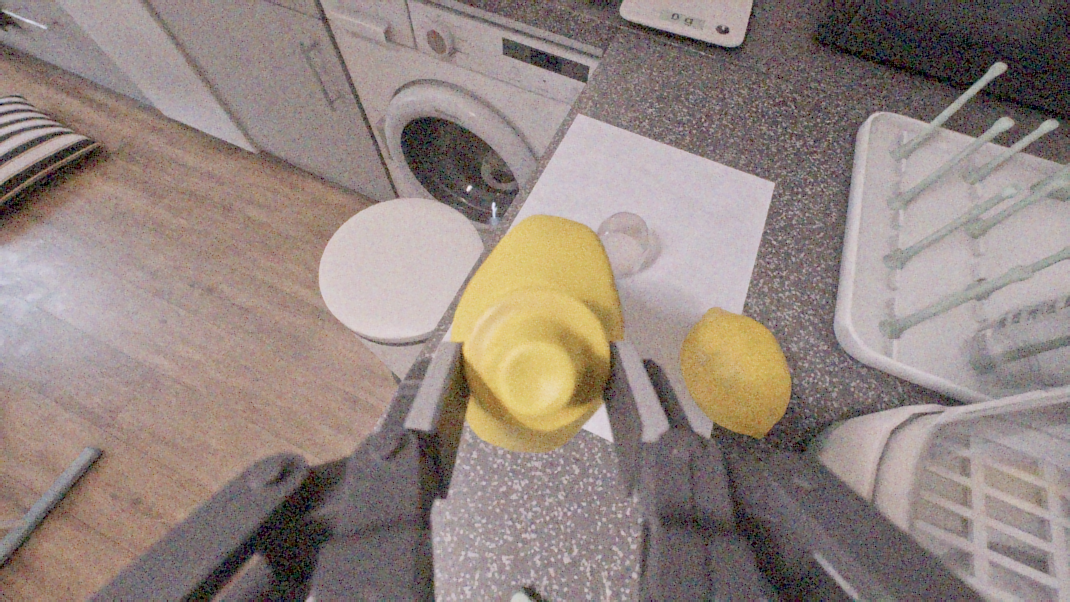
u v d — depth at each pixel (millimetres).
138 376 1214
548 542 289
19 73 1730
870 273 394
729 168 450
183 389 1204
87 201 1470
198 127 1483
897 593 53
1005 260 409
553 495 302
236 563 59
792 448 324
